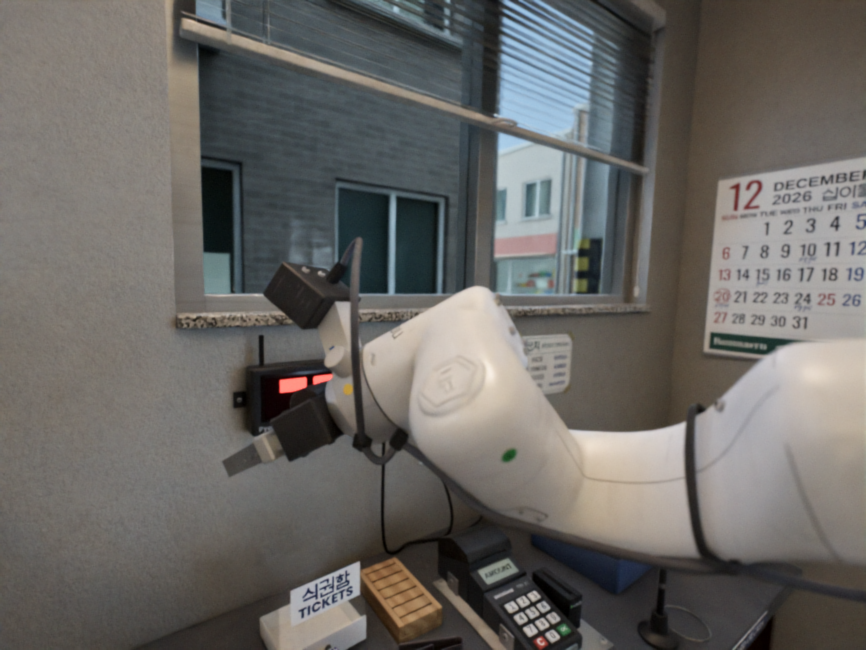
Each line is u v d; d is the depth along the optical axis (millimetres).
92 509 598
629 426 1398
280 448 326
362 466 840
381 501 833
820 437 145
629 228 1386
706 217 1420
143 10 578
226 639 658
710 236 1412
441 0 858
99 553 607
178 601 672
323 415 318
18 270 532
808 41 1199
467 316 281
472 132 1020
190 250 684
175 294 677
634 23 1255
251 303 745
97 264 576
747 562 843
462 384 221
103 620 617
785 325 1261
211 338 664
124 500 618
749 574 209
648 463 257
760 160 1297
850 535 143
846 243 1150
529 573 824
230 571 713
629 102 1352
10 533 550
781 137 1254
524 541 926
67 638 595
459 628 688
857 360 152
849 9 1131
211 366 668
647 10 1226
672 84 1353
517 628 645
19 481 551
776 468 157
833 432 143
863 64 1114
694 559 877
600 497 263
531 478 235
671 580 812
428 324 300
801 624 1262
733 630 696
